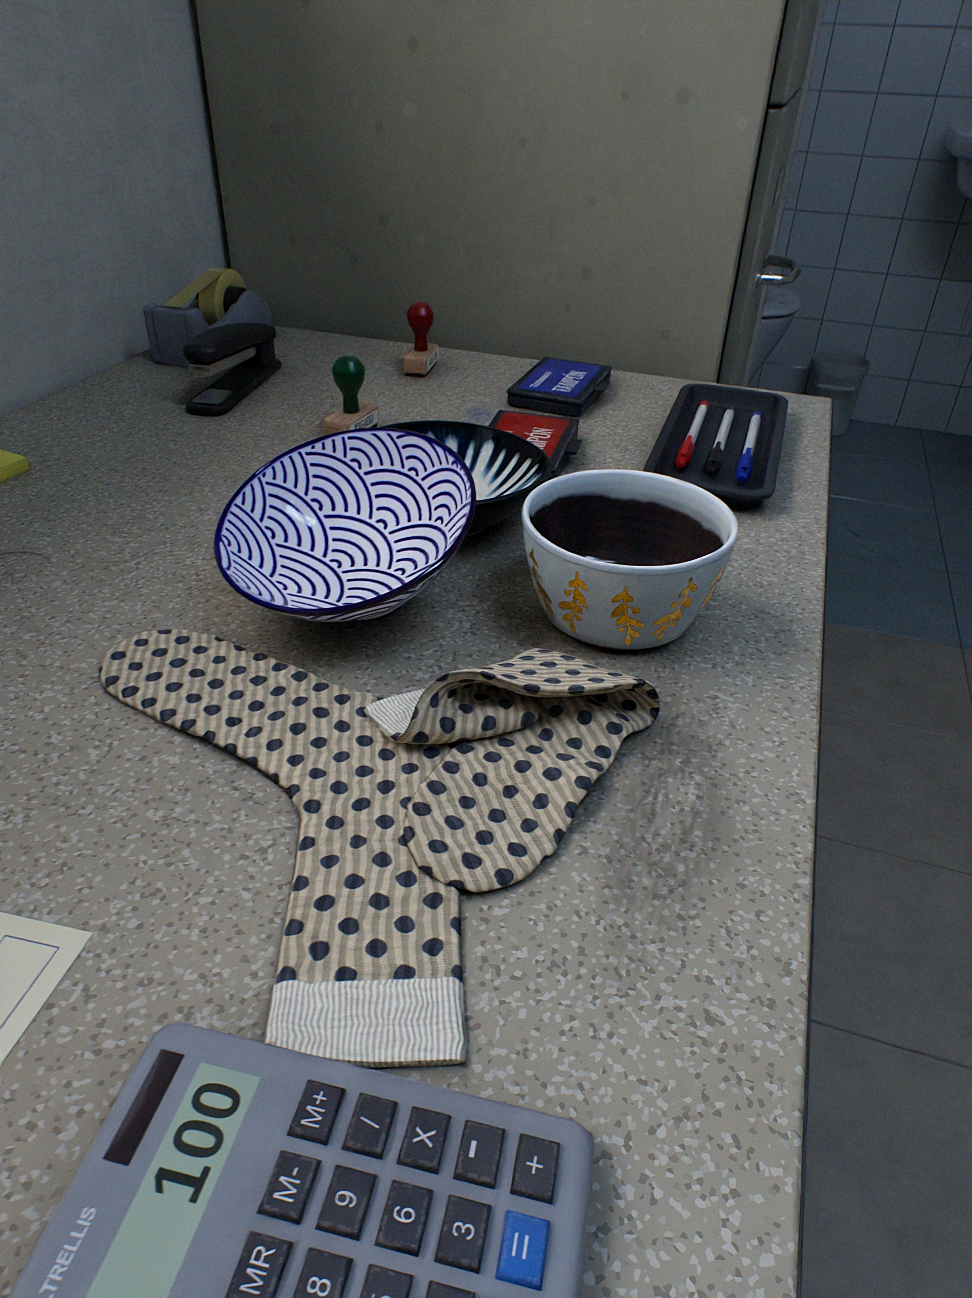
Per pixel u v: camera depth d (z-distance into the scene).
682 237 0.851
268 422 0.760
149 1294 0.226
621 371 0.898
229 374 0.835
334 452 0.537
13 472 0.658
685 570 0.444
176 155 0.914
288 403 0.799
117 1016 0.307
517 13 0.793
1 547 0.572
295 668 0.464
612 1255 0.251
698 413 0.770
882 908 1.265
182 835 0.376
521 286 0.927
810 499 0.663
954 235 2.500
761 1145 0.277
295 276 1.003
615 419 0.787
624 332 0.918
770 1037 0.307
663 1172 0.270
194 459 0.693
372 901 0.344
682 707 0.456
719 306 0.875
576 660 0.451
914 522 2.273
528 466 0.622
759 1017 0.313
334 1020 0.303
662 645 0.501
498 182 0.877
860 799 1.444
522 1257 0.237
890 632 1.851
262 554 0.511
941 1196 0.953
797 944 0.339
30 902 0.346
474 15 0.805
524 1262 0.236
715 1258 0.252
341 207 0.942
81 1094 0.285
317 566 0.521
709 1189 0.266
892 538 2.197
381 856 0.363
